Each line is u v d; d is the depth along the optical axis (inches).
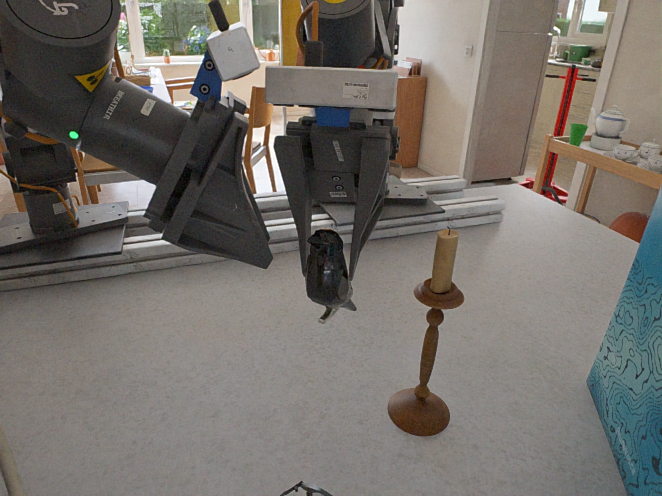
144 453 14.52
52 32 7.83
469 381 17.96
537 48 131.29
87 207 28.61
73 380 17.35
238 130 11.50
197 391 17.12
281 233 26.90
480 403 16.90
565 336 20.67
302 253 14.85
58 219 24.14
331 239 14.23
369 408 16.60
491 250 28.49
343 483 13.80
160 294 23.06
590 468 14.30
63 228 24.37
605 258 27.88
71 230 24.66
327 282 14.42
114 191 133.25
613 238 30.63
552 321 21.73
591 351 19.71
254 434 15.40
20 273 22.91
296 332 20.57
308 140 14.63
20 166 21.30
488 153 142.25
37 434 14.94
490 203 31.59
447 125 142.60
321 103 11.75
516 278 25.40
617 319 15.95
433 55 143.54
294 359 18.93
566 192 132.70
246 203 12.28
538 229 31.64
